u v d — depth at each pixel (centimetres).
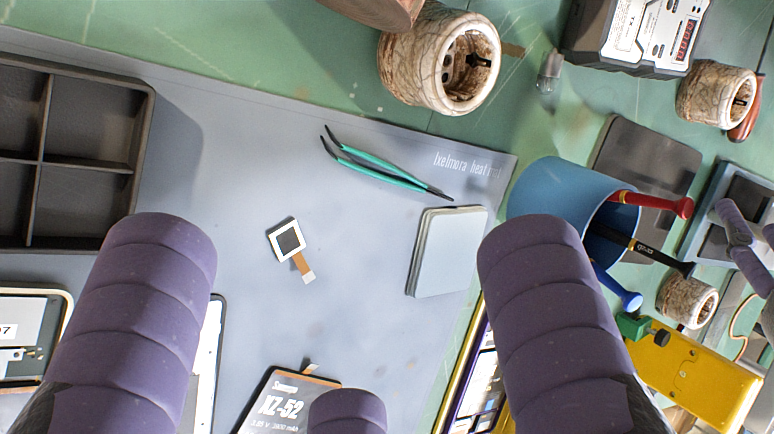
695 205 69.1
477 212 43.6
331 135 33.7
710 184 67.9
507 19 39.7
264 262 34.8
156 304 6.2
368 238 39.1
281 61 31.0
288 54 31.0
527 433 5.8
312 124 33.2
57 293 27.5
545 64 42.2
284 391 39.1
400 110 37.0
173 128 28.6
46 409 5.3
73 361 5.6
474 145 42.1
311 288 37.7
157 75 27.2
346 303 40.1
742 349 102.9
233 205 32.1
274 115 31.6
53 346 28.9
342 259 38.4
